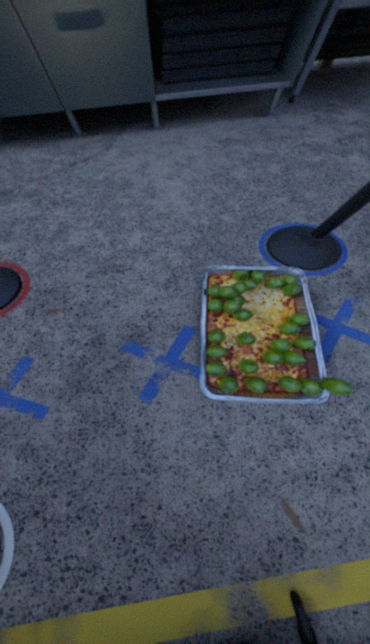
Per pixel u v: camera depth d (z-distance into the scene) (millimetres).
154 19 694
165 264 593
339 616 314
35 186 751
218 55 725
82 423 431
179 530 359
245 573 335
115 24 575
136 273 582
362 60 1114
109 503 376
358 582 328
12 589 335
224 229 642
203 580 333
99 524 365
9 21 545
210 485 383
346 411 427
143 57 648
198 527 360
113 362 481
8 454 412
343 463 392
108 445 413
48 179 765
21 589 335
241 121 895
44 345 503
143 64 663
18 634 315
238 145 822
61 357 489
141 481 388
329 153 786
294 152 794
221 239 625
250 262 588
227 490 380
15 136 892
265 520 361
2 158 828
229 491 379
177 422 427
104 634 312
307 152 792
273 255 583
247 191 710
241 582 331
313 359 412
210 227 647
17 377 472
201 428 421
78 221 672
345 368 462
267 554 344
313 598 322
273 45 720
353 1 675
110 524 364
